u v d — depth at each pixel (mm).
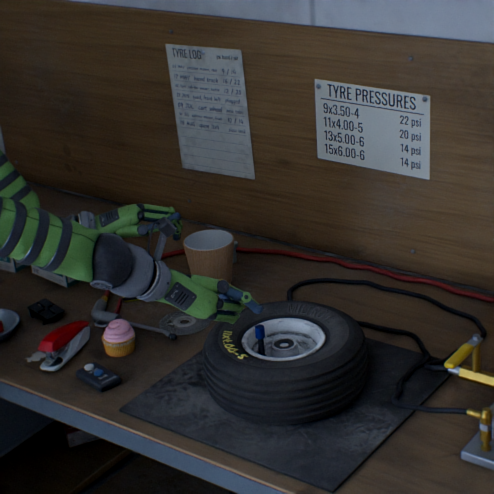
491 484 1613
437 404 1809
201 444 1755
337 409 1785
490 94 1988
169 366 1981
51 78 2681
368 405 1812
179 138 2497
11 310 2227
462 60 1995
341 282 2224
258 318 1914
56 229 1507
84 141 2697
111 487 2623
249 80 2310
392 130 2142
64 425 2796
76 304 2230
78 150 2724
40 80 2708
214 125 2417
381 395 1836
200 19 2327
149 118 2532
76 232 1530
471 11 1974
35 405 1945
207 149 2458
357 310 2120
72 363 2017
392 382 1870
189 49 2376
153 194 2622
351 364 1776
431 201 2152
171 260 2387
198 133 2456
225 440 1751
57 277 2315
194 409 1839
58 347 1989
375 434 1737
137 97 2529
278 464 1684
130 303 2217
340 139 2225
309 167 2303
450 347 1970
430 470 1652
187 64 2397
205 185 2506
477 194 2084
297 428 1767
